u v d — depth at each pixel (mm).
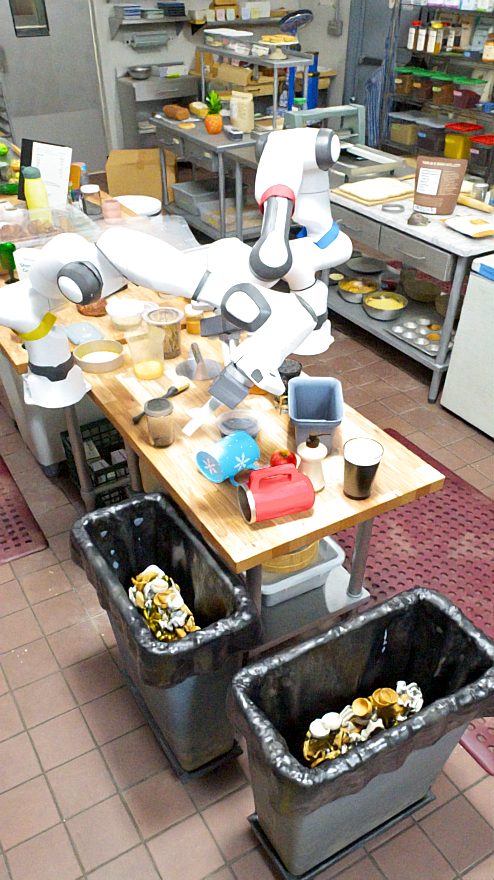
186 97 6606
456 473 3037
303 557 2025
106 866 1760
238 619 1443
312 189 1872
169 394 1961
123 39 6170
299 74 6427
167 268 1385
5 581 2535
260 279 1620
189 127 4660
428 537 2697
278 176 1654
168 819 1854
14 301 1696
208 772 1957
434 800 1892
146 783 1933
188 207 5129
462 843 1804
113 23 5973
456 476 3008
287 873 1676
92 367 2071
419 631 1583
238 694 1315
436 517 2808
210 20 6149
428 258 3072
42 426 2795
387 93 5515
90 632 2349
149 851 1790
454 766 1970
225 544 1506
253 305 1292
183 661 1411
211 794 1907
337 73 6657
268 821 1606
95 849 1793
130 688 2069
